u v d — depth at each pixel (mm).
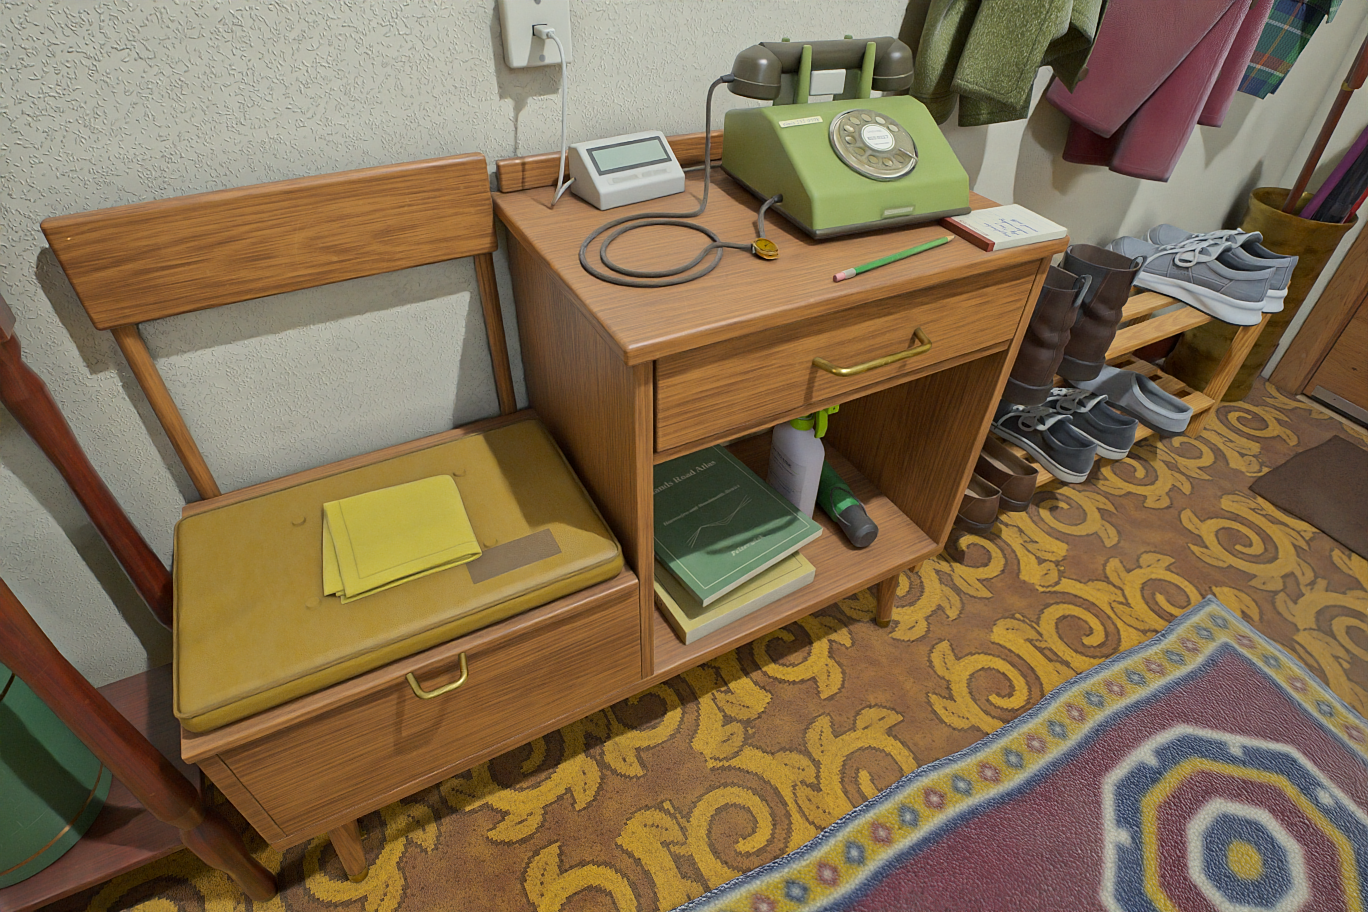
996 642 1186
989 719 1078
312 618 643
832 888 888
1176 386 1598
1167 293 1329
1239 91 1270
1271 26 1199
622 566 734
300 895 867
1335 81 1527
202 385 771
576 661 783
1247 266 1259
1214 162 1487
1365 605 1259
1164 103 1027
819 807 971
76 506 778
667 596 940
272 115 659
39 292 647
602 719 1064
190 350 744
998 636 1196
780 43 727
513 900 873
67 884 713
